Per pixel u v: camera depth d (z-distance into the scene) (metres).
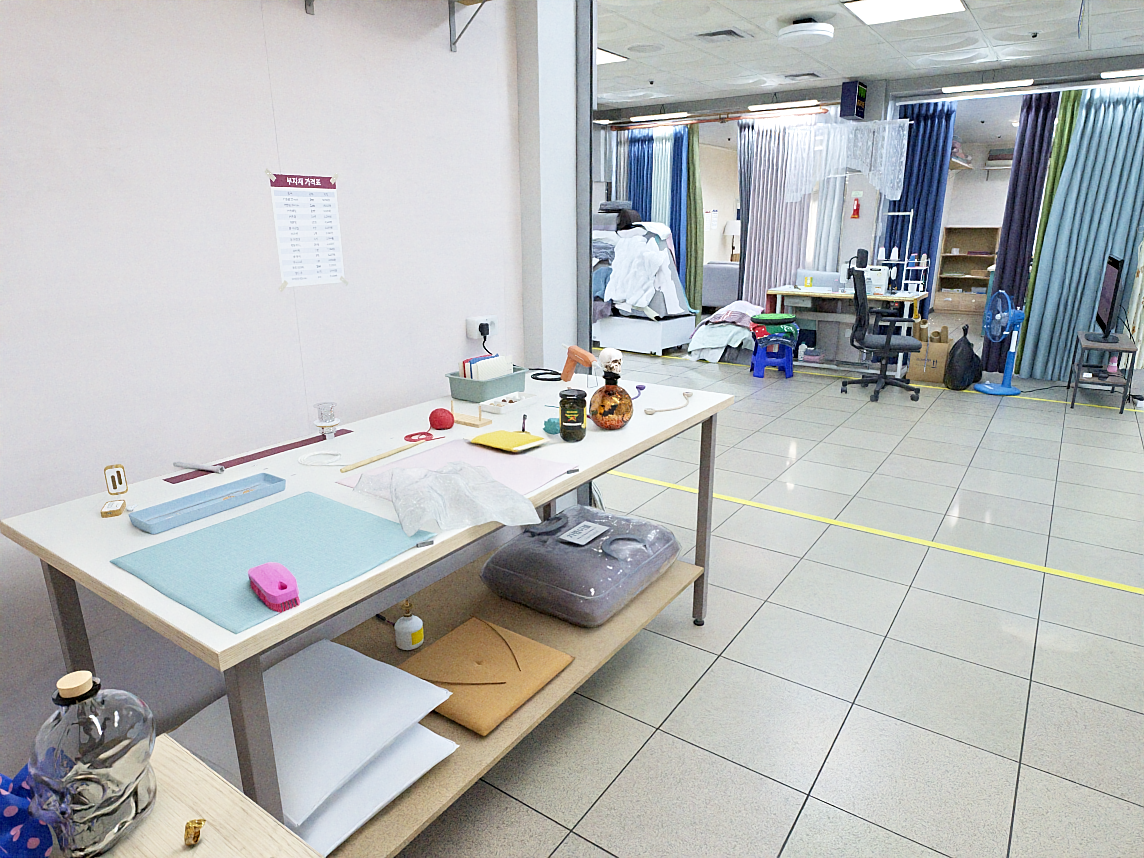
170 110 1.664
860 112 6.568
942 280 11.287
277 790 1.144
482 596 2.340
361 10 2.036
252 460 1.757
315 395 2.114
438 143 2.350
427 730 1.607
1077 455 4.448
